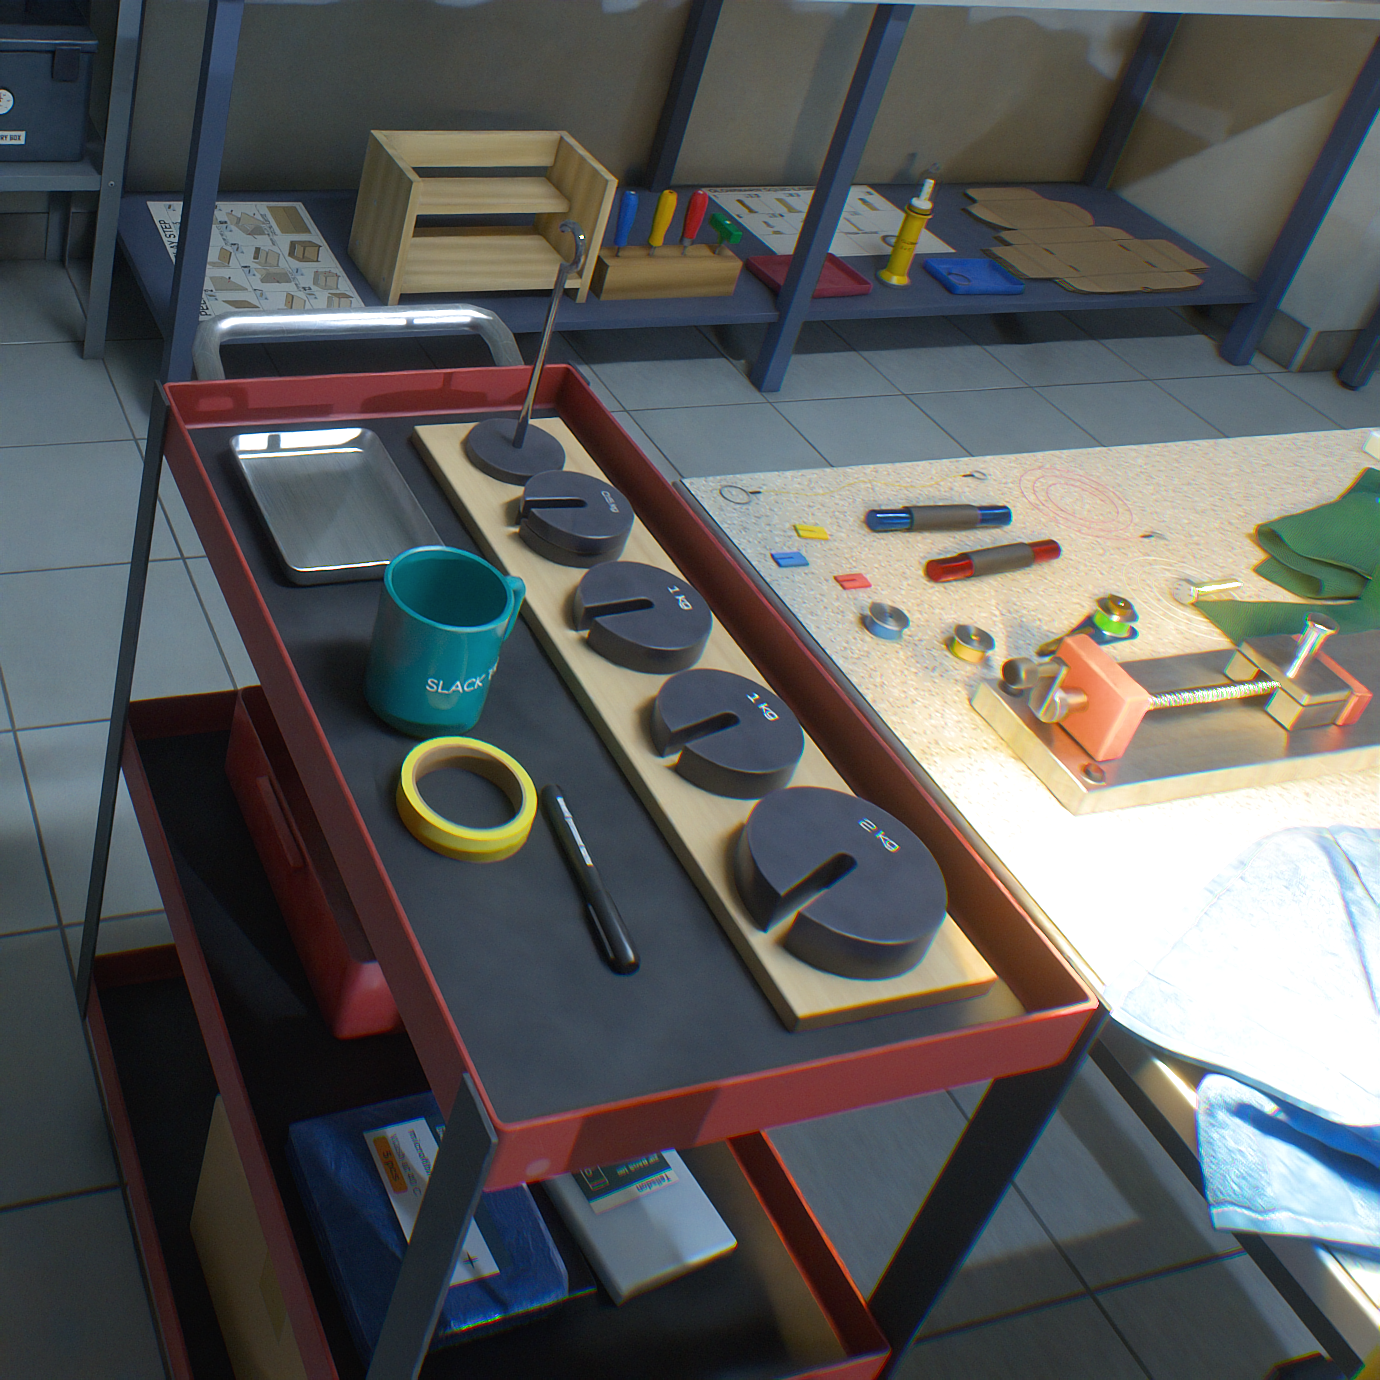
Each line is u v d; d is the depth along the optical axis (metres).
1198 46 3.598
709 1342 1.045
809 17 3.339
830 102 3.468
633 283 2.925
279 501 1.204
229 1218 1.293
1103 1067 0.944
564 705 1.058
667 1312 1.058
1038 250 3.355
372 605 1.119
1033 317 3.470
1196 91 3.606
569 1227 1.092
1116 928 0.943
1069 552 1.273
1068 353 3.346
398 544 1.178
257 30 2.996
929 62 3.490
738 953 0.903
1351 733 1.091
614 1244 1.074
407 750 1.004
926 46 3.465
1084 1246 1.641
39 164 2.656
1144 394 3.236
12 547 2.359
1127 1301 1.597
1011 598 1.210
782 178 3.536
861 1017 0.874
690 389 3.013
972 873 0.938
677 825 0.960
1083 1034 0.870
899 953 0.873
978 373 3.218
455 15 3.099
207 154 2.442
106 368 2.808
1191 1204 1.698
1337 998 0.888
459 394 1.342
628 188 3.369
